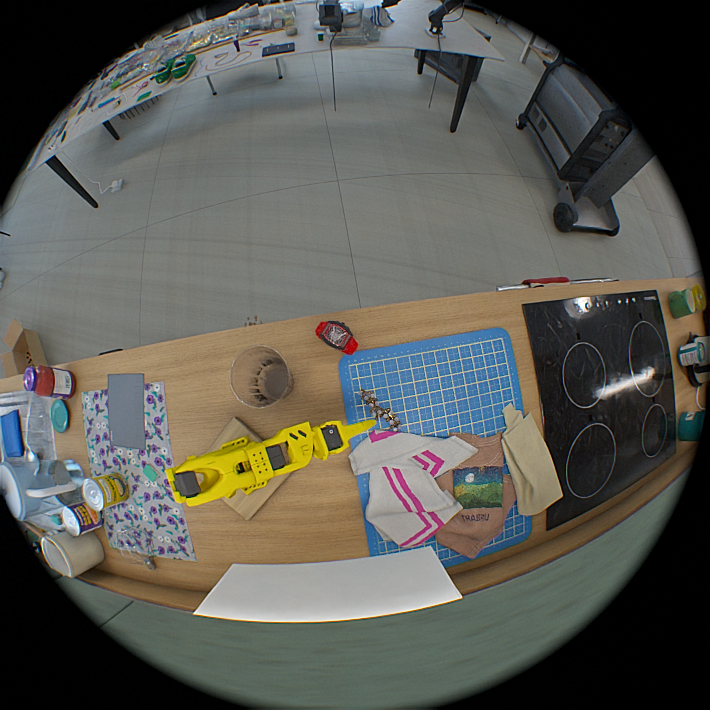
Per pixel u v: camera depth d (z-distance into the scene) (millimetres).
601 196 1437
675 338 623
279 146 1769
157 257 1670
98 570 552
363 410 622
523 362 630
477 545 564
